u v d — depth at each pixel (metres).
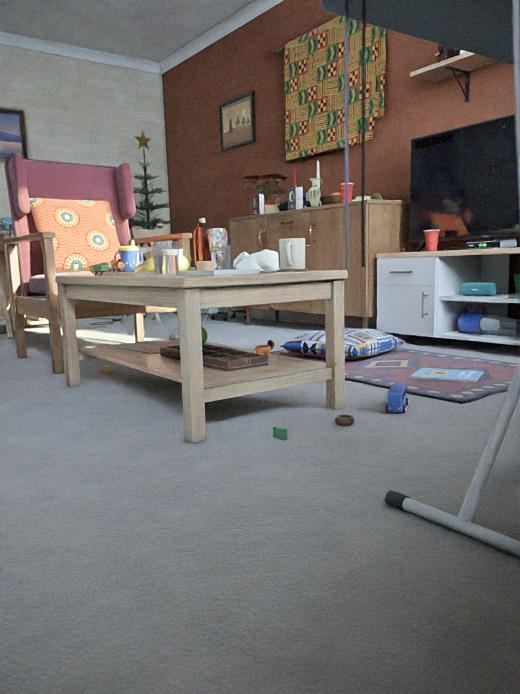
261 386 1.713
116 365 2.854
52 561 0.970
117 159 5.711
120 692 0.671
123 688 0.677
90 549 1.006
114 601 0.849
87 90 5.482
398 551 0.967
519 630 0.761
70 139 5.437
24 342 3.159
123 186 3.311
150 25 4.895
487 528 1.041
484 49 1.120
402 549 0.973
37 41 5.153
